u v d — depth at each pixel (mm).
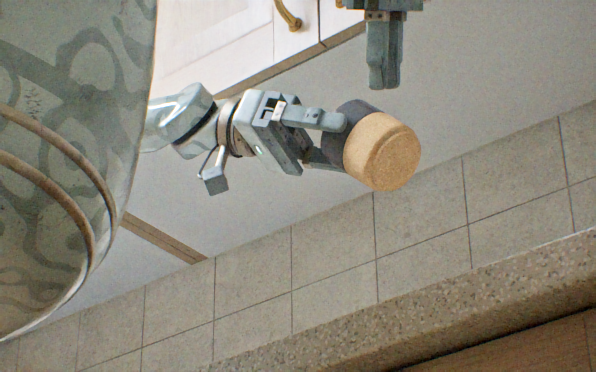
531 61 1648
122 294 2167
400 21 1438
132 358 2085
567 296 905
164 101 1553
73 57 864
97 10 883
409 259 1808
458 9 1561
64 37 862
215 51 1738
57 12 861
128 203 1925
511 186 1749
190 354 2005
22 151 835
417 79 1677
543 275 906
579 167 1692
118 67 894
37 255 871
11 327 947
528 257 920
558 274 899
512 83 1687
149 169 1848
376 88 1414
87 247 903
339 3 1612
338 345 997
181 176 1865
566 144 1720
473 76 1673
